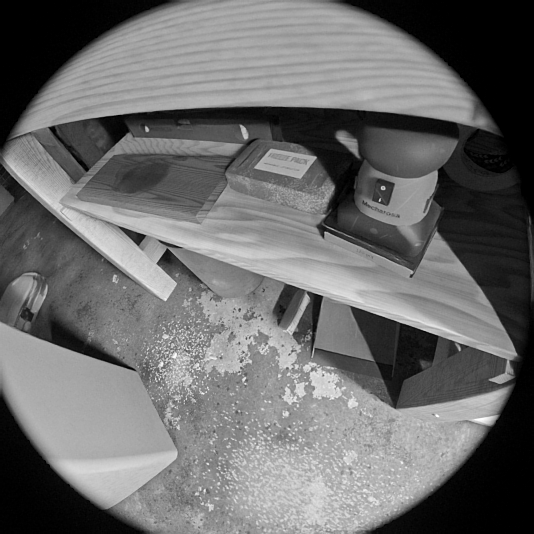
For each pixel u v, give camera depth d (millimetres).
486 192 288
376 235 267
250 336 854
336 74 81
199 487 647
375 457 592
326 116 449
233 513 594
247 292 927
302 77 87
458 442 548
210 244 355
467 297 233
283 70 88
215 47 90
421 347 703
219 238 357
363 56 71
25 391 390
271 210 361
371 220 257
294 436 668
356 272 279
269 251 323
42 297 1201
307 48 77
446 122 169
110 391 644
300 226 332
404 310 244
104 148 1809
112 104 147
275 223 346
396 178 205
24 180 480
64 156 1578
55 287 1252
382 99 80
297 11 67
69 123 1483
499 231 257
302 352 785
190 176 425
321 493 578
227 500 616
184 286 1036
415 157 171
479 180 281
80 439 431
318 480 597
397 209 226
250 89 101
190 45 93
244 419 723
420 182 201
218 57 94
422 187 205
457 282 243
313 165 338
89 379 602
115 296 1104
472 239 262
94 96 147
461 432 559
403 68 68
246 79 98
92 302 1122
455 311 229
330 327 801
